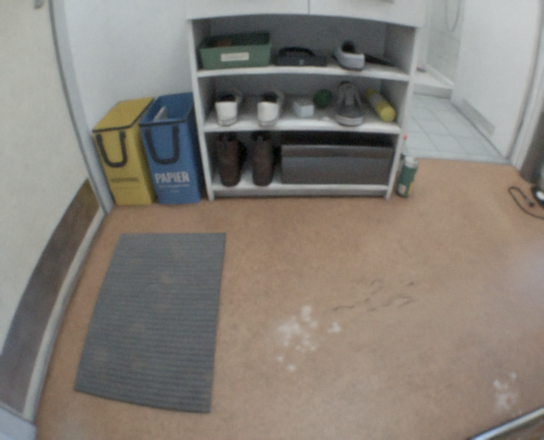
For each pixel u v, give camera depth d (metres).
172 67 1.169
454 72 2.218
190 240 1.088
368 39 1.089
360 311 0.884
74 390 0.663
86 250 1.040
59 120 0.830
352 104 1.055
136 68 1.157
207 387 0.712
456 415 0.610
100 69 1.043
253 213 1.198
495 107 1.554
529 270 0.941
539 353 0.684
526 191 1.314
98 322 0.832
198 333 0.829
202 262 1.017
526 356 0.690
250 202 1.245
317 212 1.199
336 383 0.725
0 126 0.551
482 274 0.951
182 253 1.045
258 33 1.041
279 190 1.258
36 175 0.739
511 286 0.898
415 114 1.907
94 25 0.916
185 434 0.618
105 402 0.654
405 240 1.086
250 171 1.282
